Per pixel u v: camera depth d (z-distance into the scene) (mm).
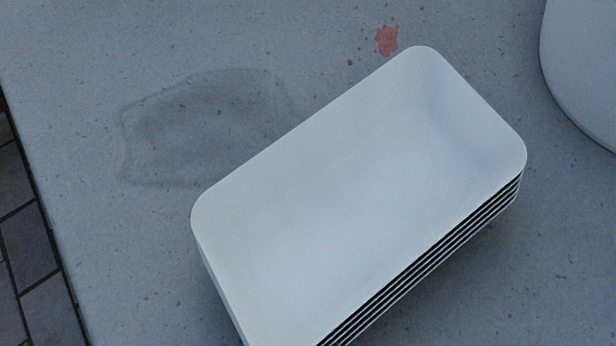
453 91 404
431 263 350
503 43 490
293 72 493
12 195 1564
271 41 514
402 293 353
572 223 401
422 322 373
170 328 385
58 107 493
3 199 1560
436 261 373
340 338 347
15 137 1666
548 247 393
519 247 395
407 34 505
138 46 523
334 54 500
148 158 459
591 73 406
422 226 379
